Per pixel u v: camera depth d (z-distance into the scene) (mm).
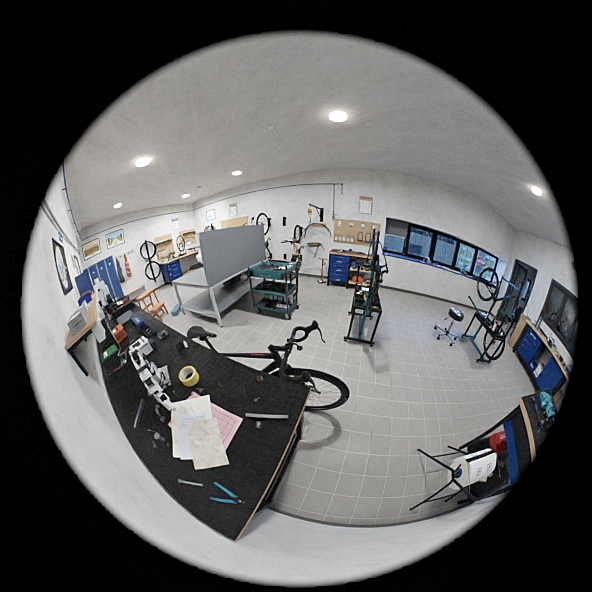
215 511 152
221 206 4344
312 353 2024
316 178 3144
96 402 201
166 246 4179
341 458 894
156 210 3263
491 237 1814
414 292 3681
